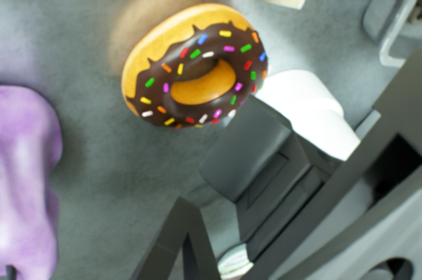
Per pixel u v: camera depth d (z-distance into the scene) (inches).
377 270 2.34
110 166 13.74
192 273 5.67
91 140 12.44
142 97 10.09
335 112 13.10
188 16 9.47
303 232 2.27
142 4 9.59
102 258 18.49
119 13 9.52
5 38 8.62
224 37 9.55
